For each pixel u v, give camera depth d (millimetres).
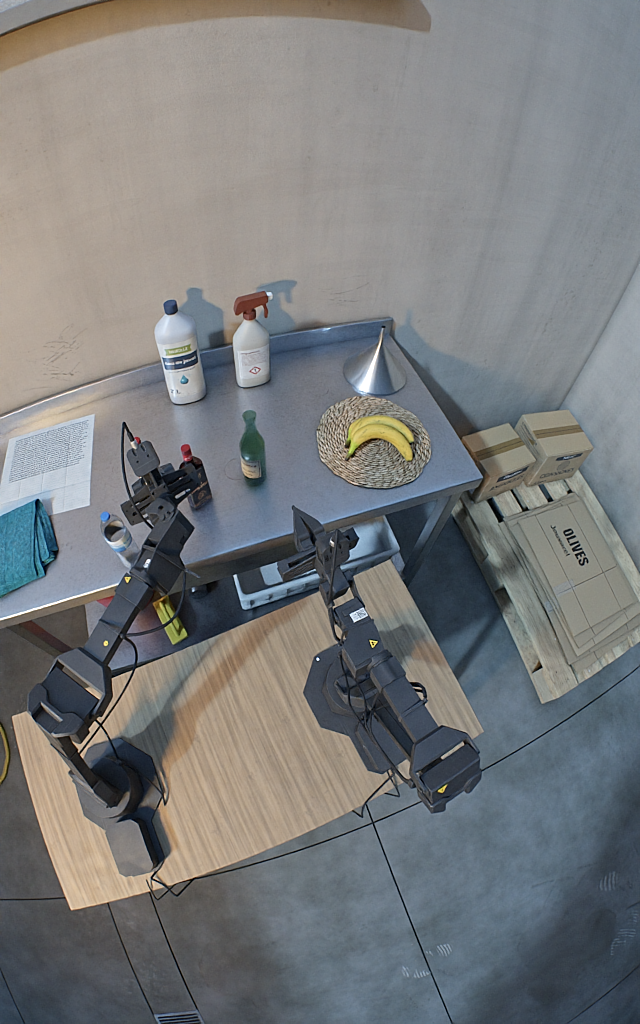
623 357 1591
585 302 1453
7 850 1187
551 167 897
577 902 1200
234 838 774
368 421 1049
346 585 712
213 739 875
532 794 1452
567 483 2054
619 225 1119
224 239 902
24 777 1355
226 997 1019
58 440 1057
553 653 1600
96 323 953
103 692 534
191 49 484
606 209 1052
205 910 1202
